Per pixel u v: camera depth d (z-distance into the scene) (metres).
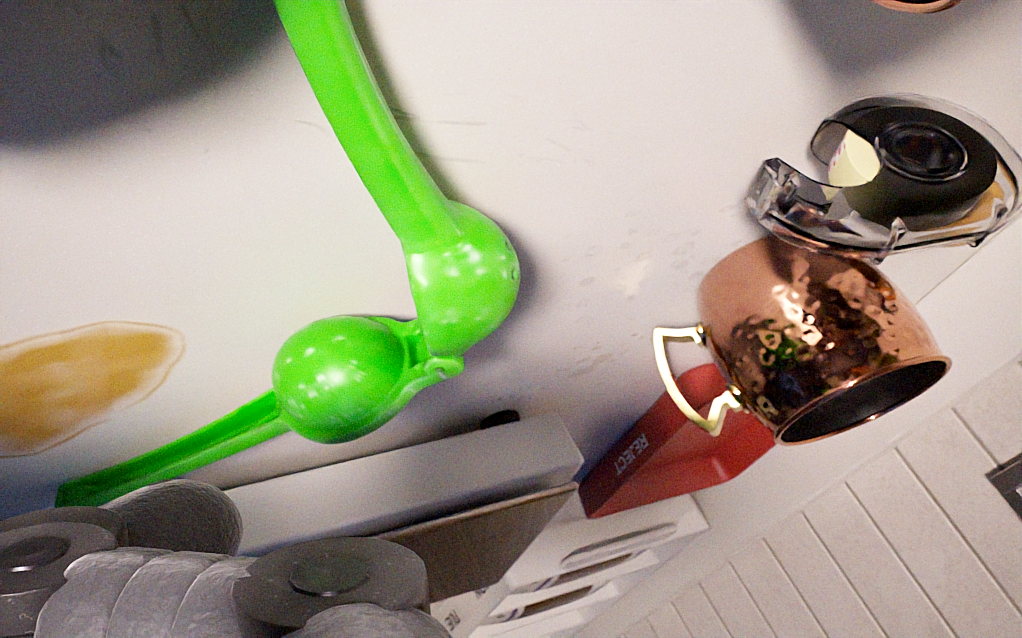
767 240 0.477
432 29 0.282
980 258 0.616
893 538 0.762
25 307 0.327
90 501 0.436
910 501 0.739
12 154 0.267
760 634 0.937
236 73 0.270
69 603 0.128
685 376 0.614
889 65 0.388
